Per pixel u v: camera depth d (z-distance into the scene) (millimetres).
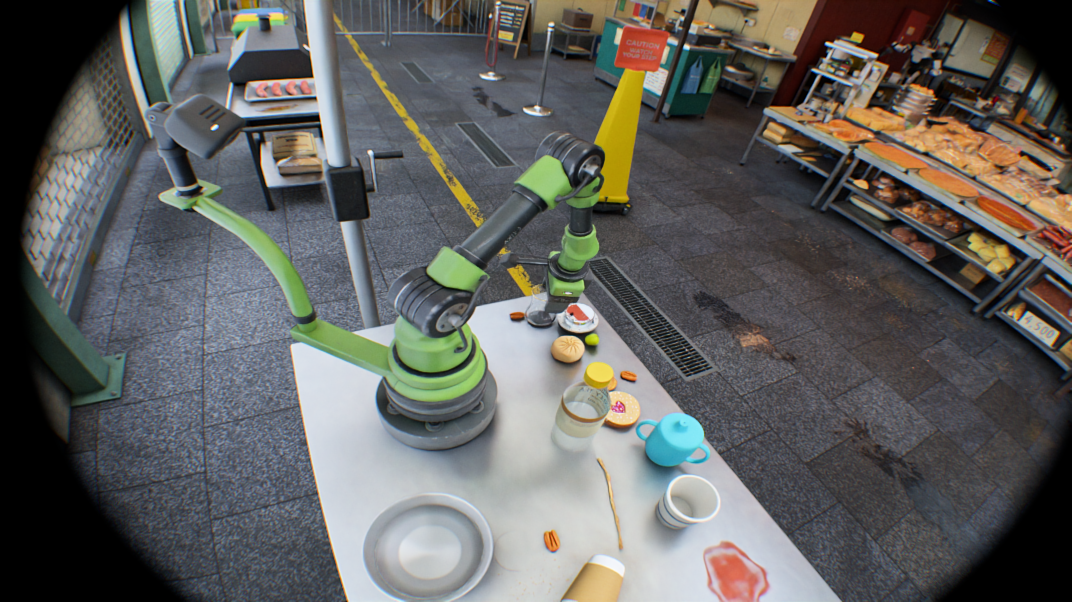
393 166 3235
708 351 2194
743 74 5924
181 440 1453
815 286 2773
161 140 501
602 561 524
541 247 2691
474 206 2948
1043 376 2379
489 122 4159
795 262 2963
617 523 604
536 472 654
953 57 7764
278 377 1735
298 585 1172
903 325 2584
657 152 4142
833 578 1383
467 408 636
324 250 2391
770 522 632
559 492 634
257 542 1246
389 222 2677
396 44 6180
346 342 624
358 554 526
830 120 3634
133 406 1510
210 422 1531
